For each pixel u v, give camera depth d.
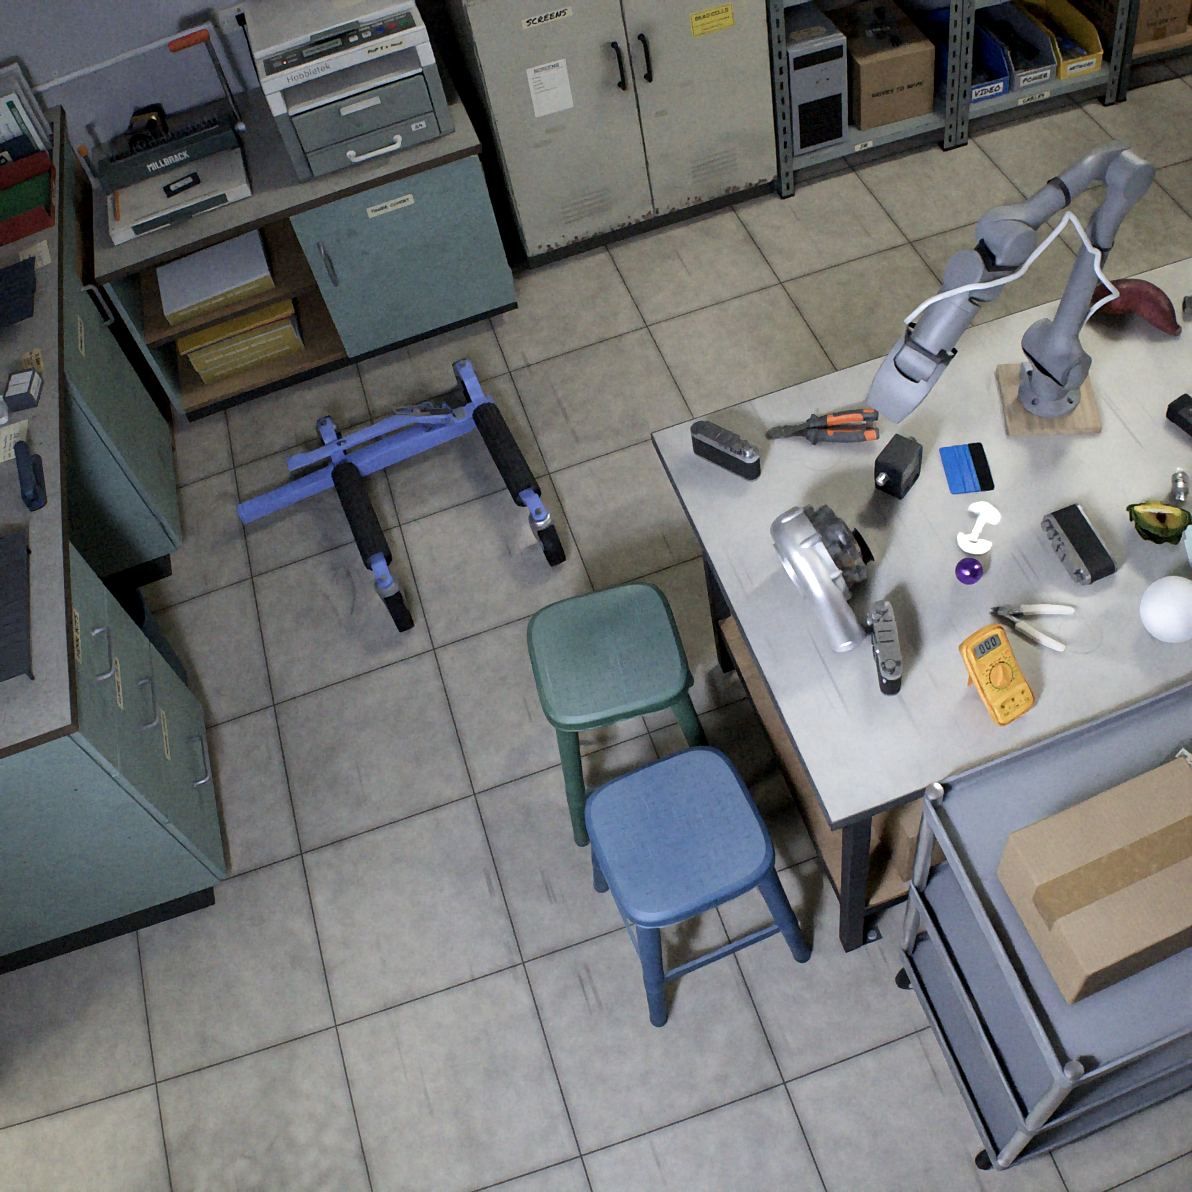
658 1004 2.260
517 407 3.323
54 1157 2.340
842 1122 2.184
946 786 1.682
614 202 3.479
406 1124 2.297
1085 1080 1.432
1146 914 1.417
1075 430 2.044
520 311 3.540
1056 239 3.399
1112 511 1.953
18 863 2.275
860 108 3.545
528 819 2.632
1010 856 1.521
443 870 2.593
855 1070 2.234
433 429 3.206
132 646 2.461
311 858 2.653
